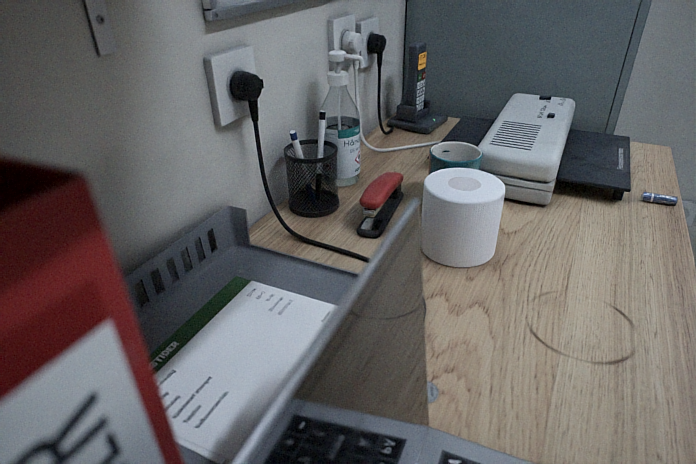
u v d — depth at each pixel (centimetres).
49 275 13.1
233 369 48.2
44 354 13.4
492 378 47.6
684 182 158.9
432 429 41.4
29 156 41.1
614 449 40.9
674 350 50.5
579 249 66.6
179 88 54.6
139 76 49.4
